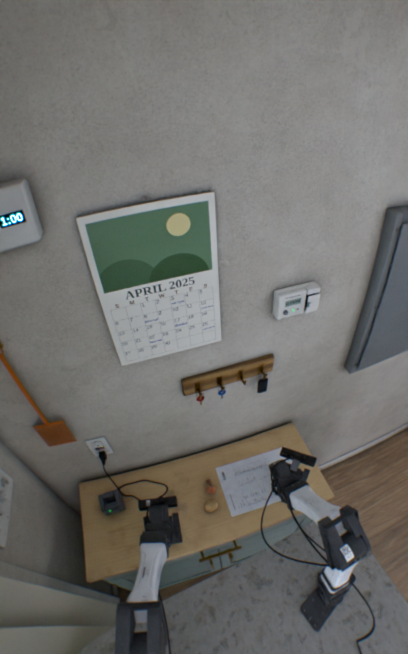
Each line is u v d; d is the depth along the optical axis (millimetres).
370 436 1923
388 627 752
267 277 840
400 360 1399
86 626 889
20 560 782
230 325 901
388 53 565
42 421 902
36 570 841
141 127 536
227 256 764
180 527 928
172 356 903
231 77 524
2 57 402
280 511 1049
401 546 1527
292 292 858
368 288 992
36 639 669
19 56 407
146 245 672
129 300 739
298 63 536
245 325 919
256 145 621
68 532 1160
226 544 1072
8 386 783
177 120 547
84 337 771
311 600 800
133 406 982
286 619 777
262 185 680
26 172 514
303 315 973
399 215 796
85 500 1097
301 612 786
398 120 669
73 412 918
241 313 887
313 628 755
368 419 1708
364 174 737
